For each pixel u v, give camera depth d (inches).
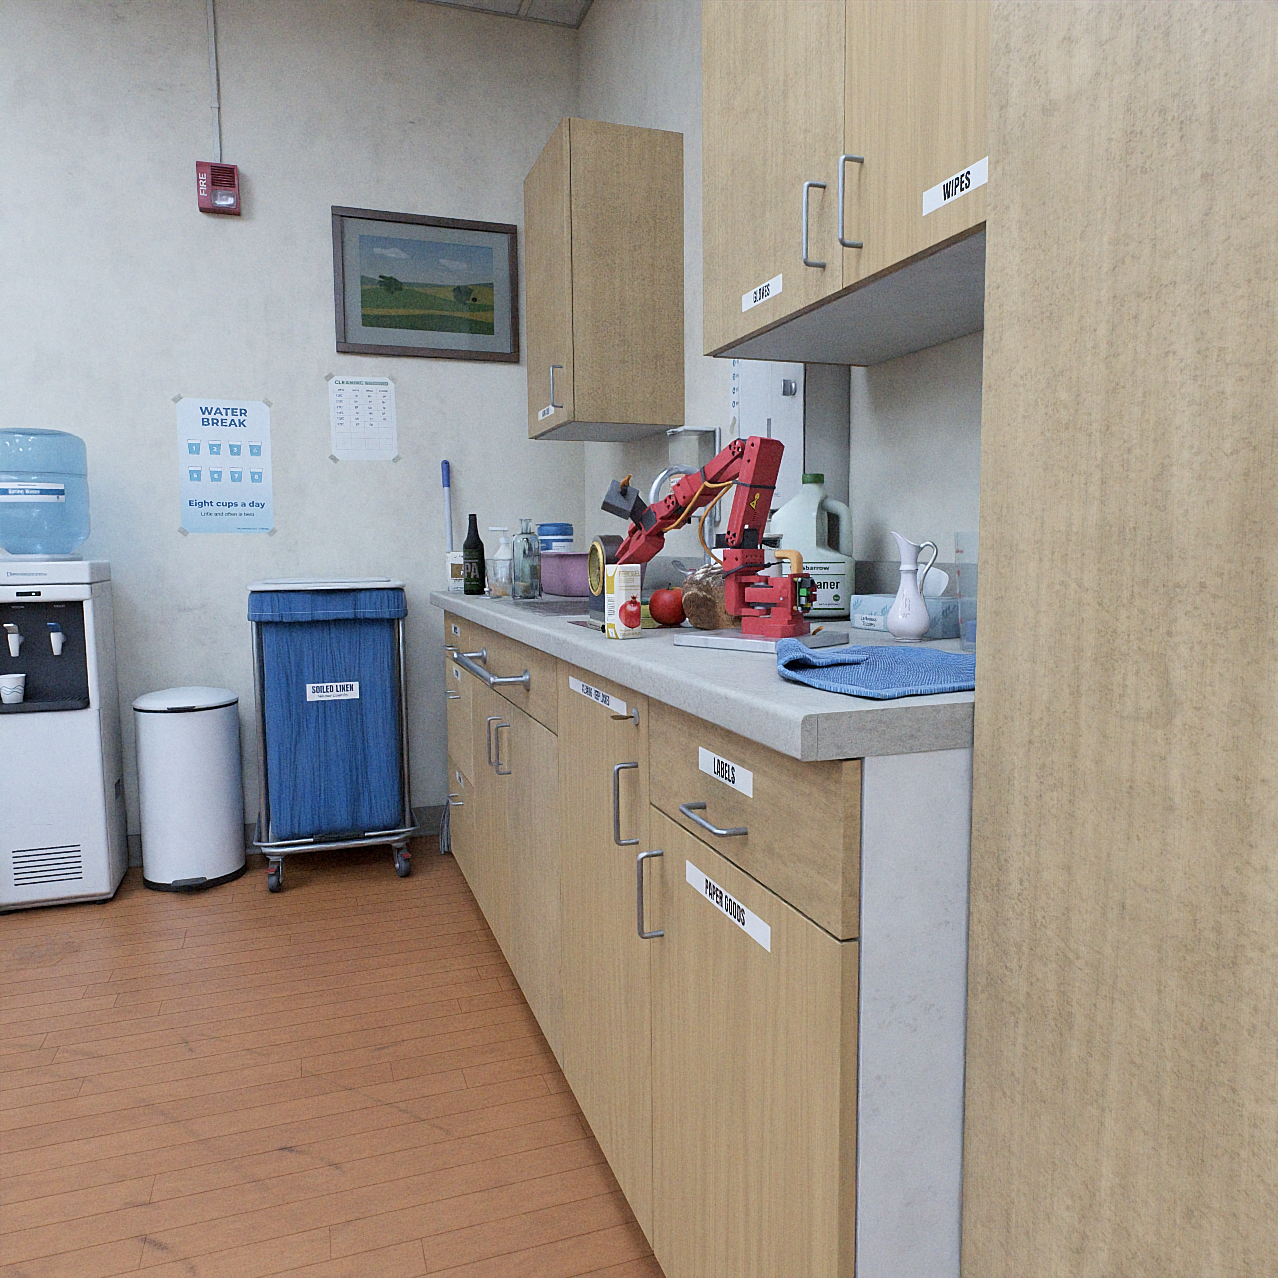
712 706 36.12
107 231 118.08
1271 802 21.99
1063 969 28.33
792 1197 35.00
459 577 108.90
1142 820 25.43
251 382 124.89
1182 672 24.08
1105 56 25.56
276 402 126.09
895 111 44.26
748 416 80.11
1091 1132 27.56
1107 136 25.61
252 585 111.12
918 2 42.36
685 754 43.19
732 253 61.06
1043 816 28.86
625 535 124.16
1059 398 27.58
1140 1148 25.92
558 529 112.57
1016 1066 30.42
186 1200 60.66
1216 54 22.54
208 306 122.47
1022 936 29.92
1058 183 27.29
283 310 125.41
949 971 32.54
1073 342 27.01
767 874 35.87
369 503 131.06
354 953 97.36
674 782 44.63
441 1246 56.48
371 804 118.59
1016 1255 30.77
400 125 128.19
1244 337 22.16
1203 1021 23.92
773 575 62.73
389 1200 60.50
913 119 43.03
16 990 89.83
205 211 121.04
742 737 37.46
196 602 124.99
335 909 109.25
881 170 45.48
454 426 133.93
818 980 32.54
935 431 63.25
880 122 45.41
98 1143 66.57
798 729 29.87
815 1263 33.55
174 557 123.68
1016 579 29.54
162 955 97.29
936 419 63.10
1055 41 27.19
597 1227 57.94
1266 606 21.92
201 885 115.95
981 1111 32.12
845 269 48.76
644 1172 51.16
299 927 104.16
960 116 40.04
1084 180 26.40
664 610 61.82
